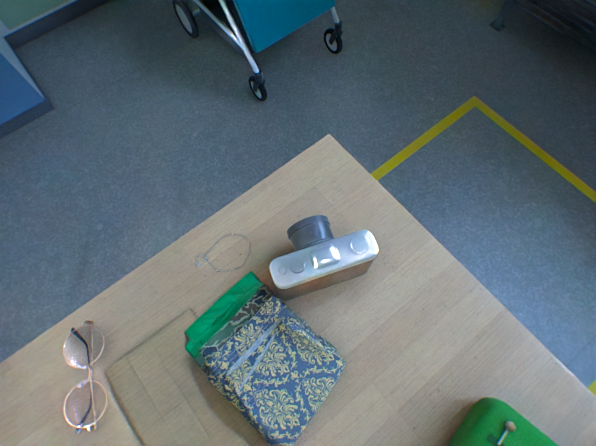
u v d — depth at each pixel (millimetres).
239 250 518
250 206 543
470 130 1534
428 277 497
